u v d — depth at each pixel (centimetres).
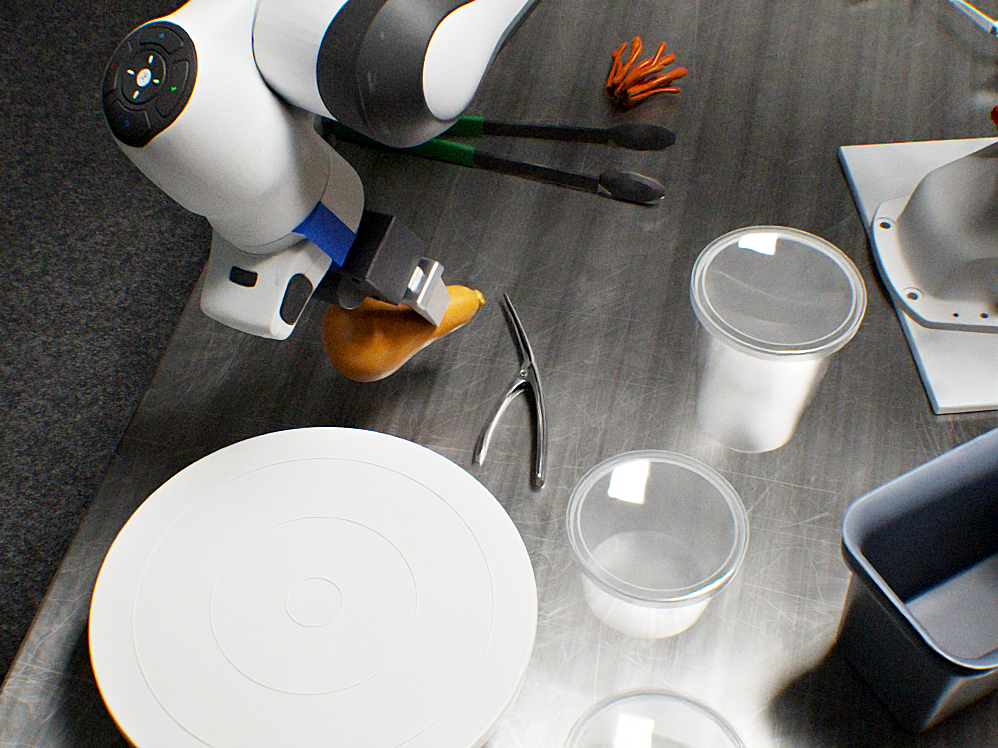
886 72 141.4
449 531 99.1
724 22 145.5
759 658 102.4
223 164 85.5
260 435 113.1
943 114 137.9
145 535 98.3
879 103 138.6
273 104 87.9
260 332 94.7
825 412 115.8
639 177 127.3
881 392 117.2
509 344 119.3
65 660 101.0
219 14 85.1
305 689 91.7
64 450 217.3
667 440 113.8
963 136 136.0
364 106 83.6
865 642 98.4
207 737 89.6
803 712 100.0
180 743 89.3
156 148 83.6
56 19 278.4
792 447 113.7
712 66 141.3
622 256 125.6
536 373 115.6
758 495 110.8
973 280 118.7
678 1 147.3
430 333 109.2
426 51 82.4
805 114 137.4
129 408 222.3
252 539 98.3
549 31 143.9
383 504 100.3
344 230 95.0
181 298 236.1
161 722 90.1
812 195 130.8
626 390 116.7
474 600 95.9
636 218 128.5
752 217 128.9
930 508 96.6
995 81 141.0
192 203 88.4
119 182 252.0
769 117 137.0
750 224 128.4
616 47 142.7
